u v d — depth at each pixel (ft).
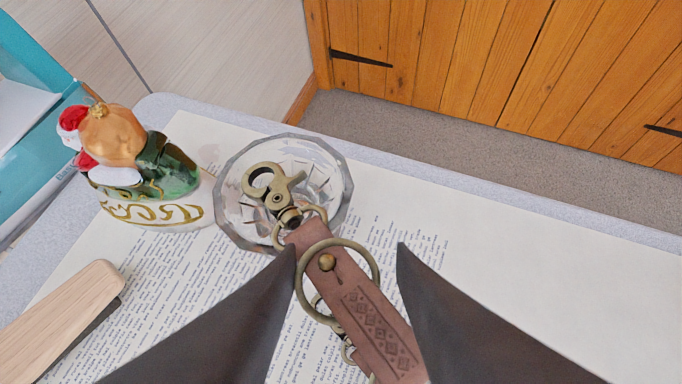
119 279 0.884
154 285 0.967
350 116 5.012
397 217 1.029
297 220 0.567
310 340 0.878
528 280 0.921
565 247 0.958
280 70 4.201
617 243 0.955
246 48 3.443
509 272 0.934
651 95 3.569
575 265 0.933
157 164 0.798
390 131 4.845
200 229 1.031
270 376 0.843
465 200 1.044
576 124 4.212
